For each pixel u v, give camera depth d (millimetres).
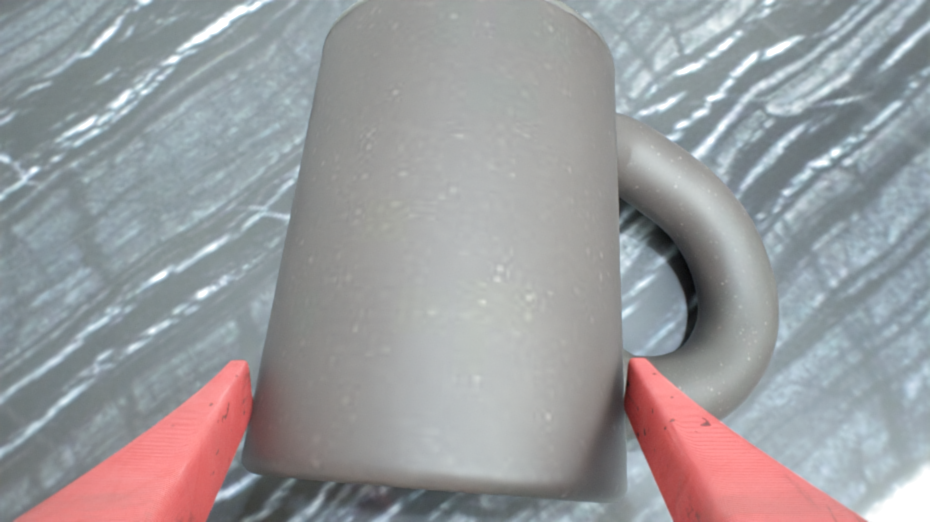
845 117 225
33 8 254
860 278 210
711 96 230
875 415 199
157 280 222
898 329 205
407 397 122
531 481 121
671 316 210
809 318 207
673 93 231
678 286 212
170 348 215
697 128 227
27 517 97
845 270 211
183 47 246
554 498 125
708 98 230
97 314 219
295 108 237
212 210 228
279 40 245
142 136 237
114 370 214
